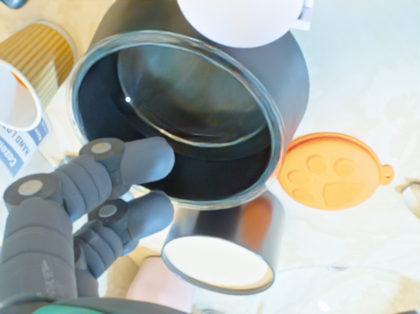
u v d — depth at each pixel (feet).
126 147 0.521
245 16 0.466
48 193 0.421
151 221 0.543
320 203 1.006
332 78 0.776
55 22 0.858
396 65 0.710
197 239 1.005
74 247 0.478
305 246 1.228
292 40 0.725
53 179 0.447
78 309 0.233
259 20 0.464
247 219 0.976
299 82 0.740
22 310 0.275
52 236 0.364
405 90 0.742
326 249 1.210
